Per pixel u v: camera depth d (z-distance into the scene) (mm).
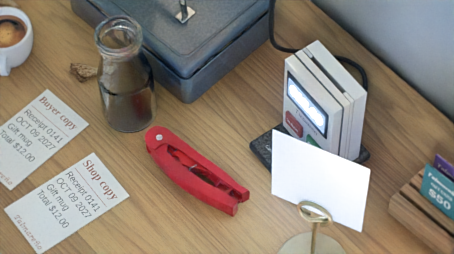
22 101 1548
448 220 1407
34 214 1462
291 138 1209
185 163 1474
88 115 1534
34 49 1589
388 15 1521
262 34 1560
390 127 1513
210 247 1435
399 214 1431
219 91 1548
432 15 1443
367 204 1459
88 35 1598
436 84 1528
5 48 1520
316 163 1225
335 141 1404
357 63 1564
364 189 1220
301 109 1418
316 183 1257
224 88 1550
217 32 1497
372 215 1451
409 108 1527
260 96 1542
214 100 1541
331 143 1401
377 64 1562
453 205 1386
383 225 1444
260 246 1434
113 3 1526
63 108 1539
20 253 1438
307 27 1596
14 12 1555
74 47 1589
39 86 1559
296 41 1584
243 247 1434
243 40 1530
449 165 1371
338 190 1247
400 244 1430
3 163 1500
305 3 1616
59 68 1573
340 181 1230
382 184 1472
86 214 1460
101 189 1477
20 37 1546
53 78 1565
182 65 1475
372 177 1477
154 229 1449
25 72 1571
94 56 1581
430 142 1500
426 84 1547
